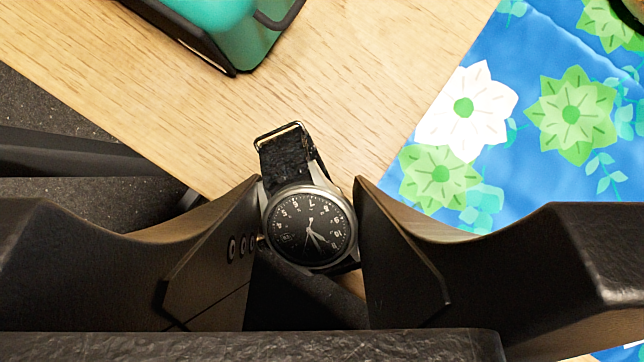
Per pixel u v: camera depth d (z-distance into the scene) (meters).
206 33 0.149
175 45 0.213
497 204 0.218
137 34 0.212
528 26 0.217
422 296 0.067
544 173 0.219
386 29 0.216
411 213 0.092
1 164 0.291
